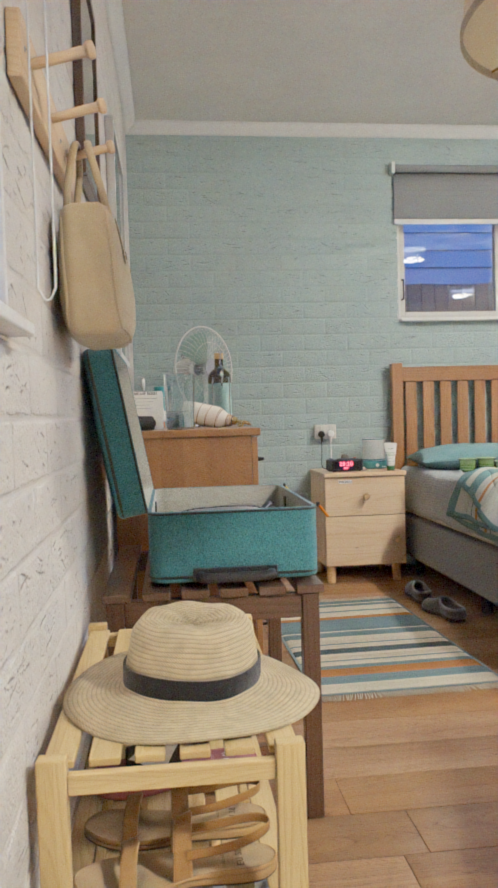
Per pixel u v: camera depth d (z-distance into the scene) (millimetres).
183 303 4010
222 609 1114
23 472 907
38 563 984
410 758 1860
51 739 938
